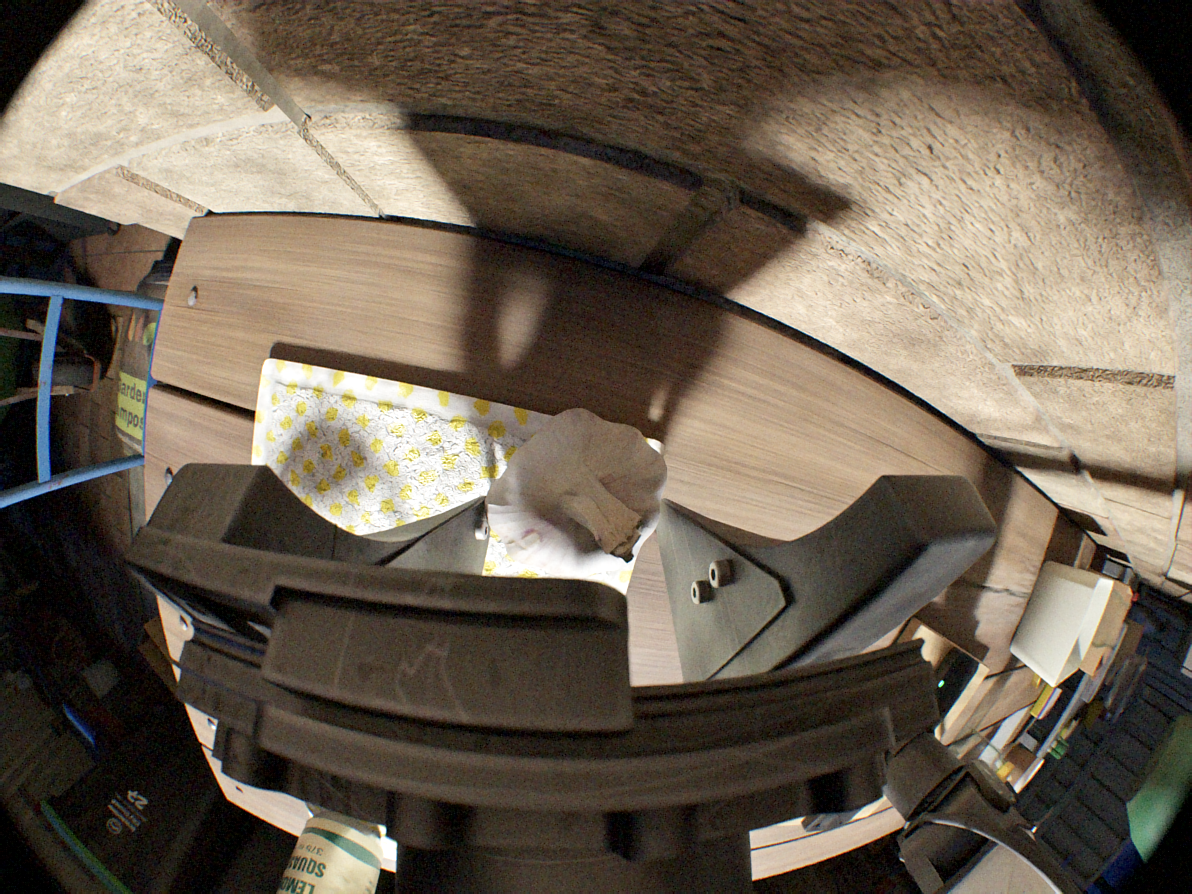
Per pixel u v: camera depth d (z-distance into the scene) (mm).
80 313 631
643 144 77
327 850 147
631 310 160
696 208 102
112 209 80
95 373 584
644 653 186
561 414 134
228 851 530
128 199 77
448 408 153
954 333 98
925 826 128
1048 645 191
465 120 76
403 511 158
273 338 144
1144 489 66
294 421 146
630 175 86
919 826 135
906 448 185
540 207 118
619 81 52
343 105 66
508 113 73
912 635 198
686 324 163
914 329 109
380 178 106
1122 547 195
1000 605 230
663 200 95
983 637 233
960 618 220
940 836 108
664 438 170
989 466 198
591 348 161
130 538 831
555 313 157
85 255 576
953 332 98
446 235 146
